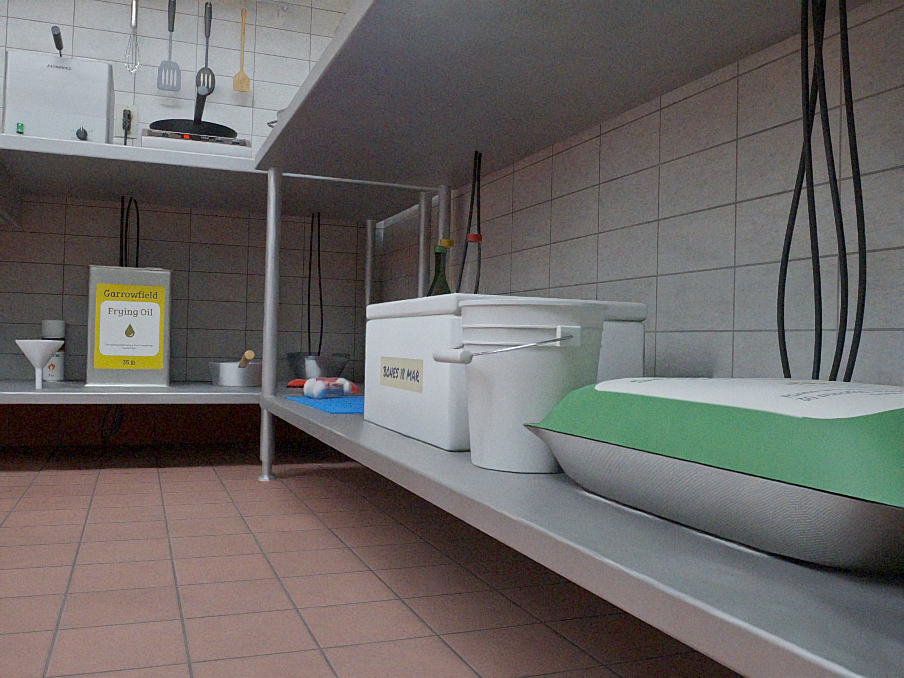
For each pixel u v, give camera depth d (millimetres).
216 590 1153
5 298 2553
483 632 1014
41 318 2593
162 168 2123
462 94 1435
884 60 988
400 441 1195
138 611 1052
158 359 2337
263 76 2857
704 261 1302
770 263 1164
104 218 2663
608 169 1578
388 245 2954
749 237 1206
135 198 2594
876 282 993
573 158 1707
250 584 1186
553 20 1096
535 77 1333
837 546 507
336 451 2664
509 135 1708
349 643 964
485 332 931
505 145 1794
